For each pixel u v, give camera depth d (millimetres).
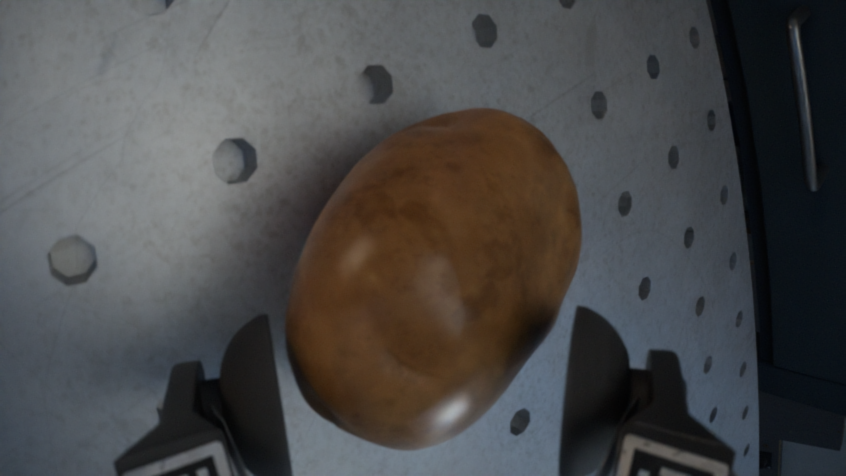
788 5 311
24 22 104
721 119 301
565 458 102
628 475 86
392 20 164
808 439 1024
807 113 311
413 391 108
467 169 119
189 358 141
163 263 134
